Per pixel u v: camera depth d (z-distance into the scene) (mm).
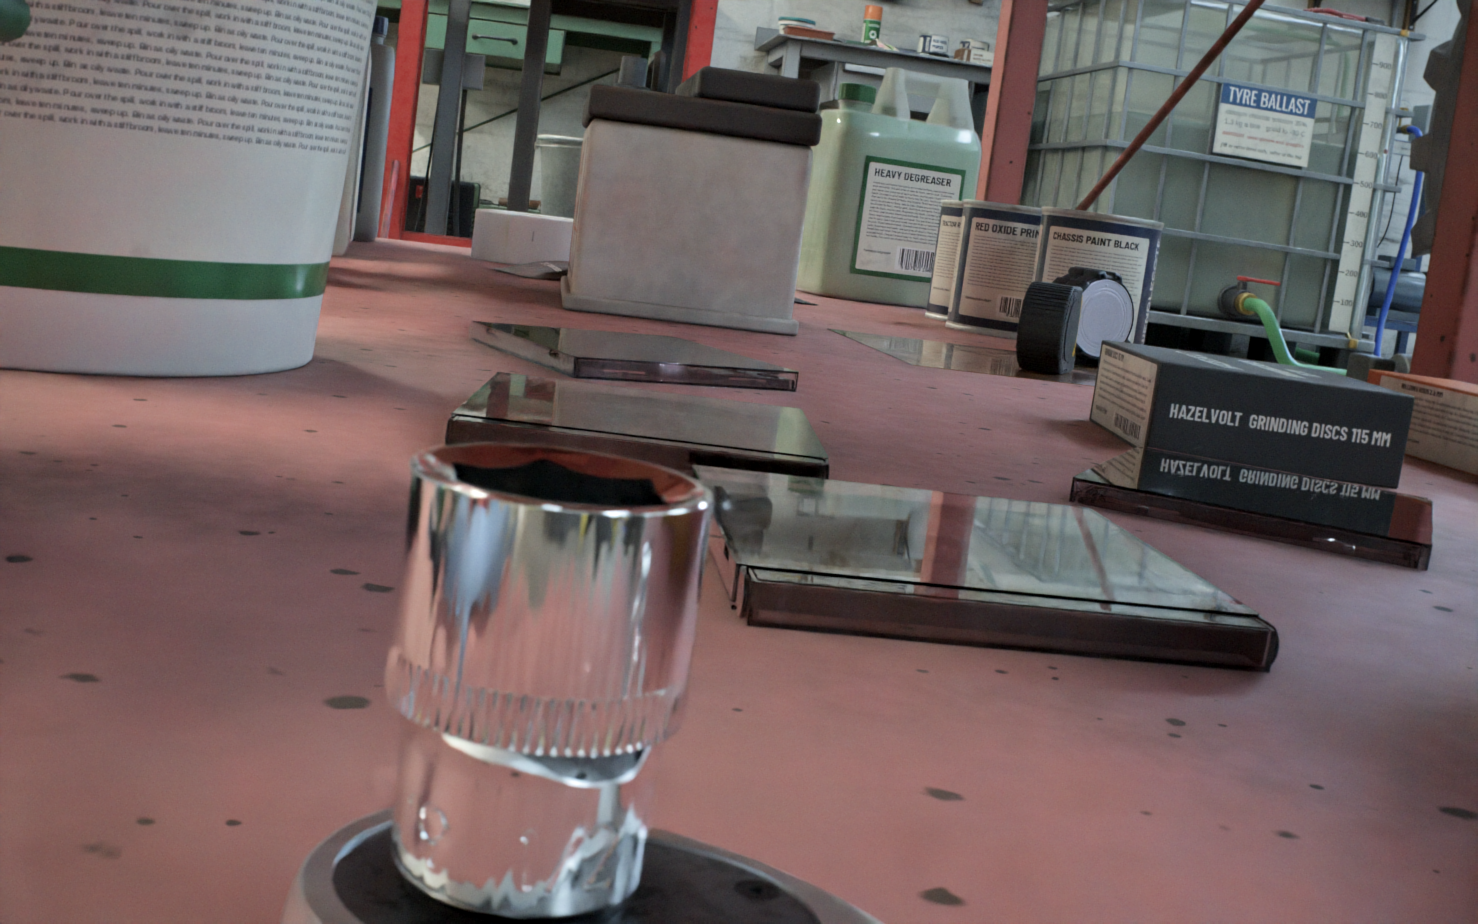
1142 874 230
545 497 155
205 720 242
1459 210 1064
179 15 548
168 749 228
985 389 961
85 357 565
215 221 581
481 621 133
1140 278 1386
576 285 1157
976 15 5849
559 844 139
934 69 5286
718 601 360
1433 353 1081
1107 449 741
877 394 849
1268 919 218
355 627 302
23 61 529
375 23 1773
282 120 594
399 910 143
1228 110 4760
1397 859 247
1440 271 1081
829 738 274
